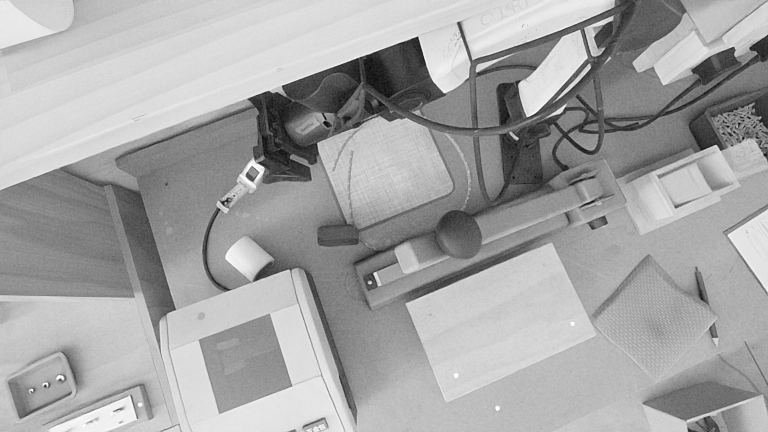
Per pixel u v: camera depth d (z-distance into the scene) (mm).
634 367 734
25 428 724
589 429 1528
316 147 595
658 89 841
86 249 684
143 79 228
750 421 1416
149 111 224
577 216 698
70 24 228
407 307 685
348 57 245
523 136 639
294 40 233
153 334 758
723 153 765
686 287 762
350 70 444
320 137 539
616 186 698
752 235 779
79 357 749
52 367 742
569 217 724
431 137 813
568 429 1527
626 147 816
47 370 741
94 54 231
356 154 805
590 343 741
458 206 789
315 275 762
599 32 465
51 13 211
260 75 229
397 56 466
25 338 754
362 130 815
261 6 237
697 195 788
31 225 583
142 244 844
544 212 603
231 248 718
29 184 611
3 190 556
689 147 817
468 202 791
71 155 228
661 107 833
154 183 794
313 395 572
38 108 224
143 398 721
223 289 744
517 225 567
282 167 537
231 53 231
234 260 719
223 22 235
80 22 235
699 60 546
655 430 1501
